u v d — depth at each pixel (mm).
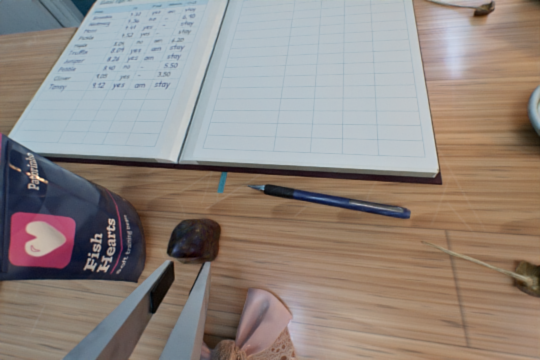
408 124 229
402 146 221
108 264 188
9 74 403
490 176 210
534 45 257
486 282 180
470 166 216
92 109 313
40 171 170
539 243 184
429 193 212
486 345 165
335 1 321
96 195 198
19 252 134
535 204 195
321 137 239
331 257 204
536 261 180
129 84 321
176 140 272
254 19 334
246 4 351
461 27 284
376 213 207
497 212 197
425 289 184
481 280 181
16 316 229
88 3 1662
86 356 96
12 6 1474
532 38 261
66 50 380
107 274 189
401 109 237
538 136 217
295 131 247
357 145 229
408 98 241
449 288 182
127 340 117
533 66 247
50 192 166
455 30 283
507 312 170
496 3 290
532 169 207
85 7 1641
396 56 265
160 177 267
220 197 245
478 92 245
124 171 279
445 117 240
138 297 131
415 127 227
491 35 272
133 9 397
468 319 172
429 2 309
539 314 167
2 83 395
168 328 203
